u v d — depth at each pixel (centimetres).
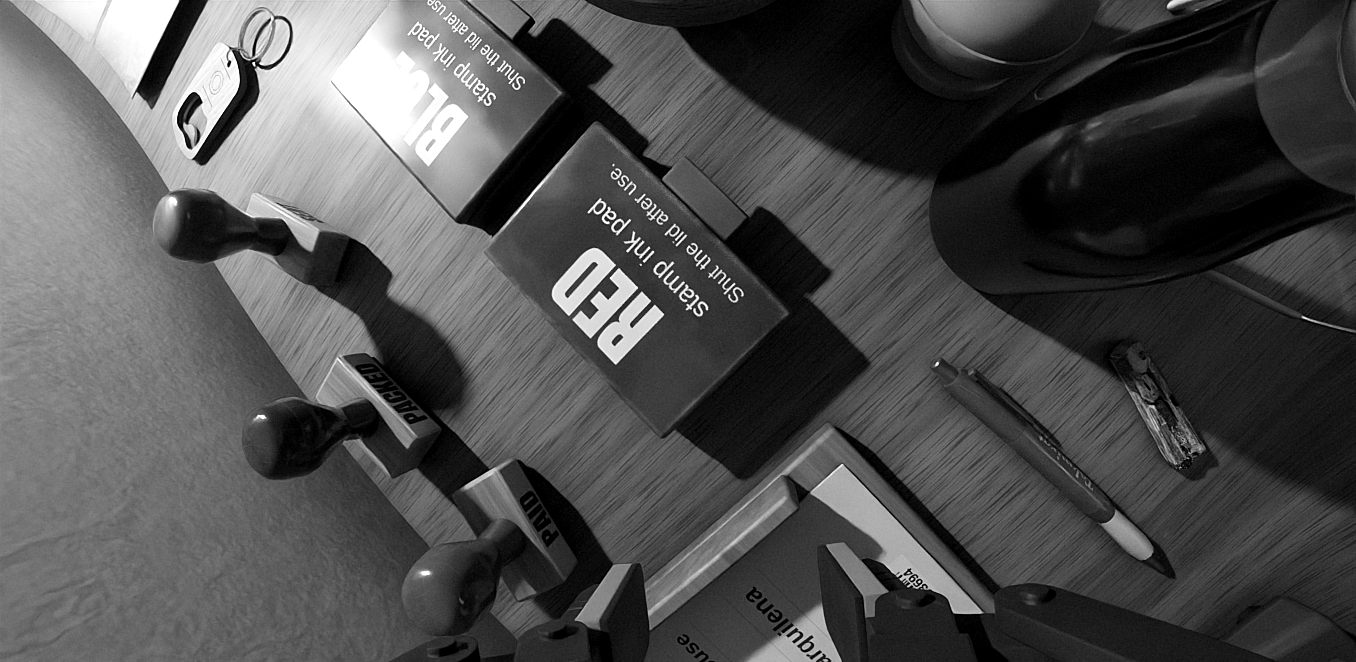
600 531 19.9
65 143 20.8
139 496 13.9
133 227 20.9
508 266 17.2
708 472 19.0
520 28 16.3
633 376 16.9
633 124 18.1
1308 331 14.8
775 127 17.4
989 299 16.8
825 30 16.8
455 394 20.3
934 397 17.5
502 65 16.6
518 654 7.0
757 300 16.0
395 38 17.1
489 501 18.1
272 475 13.9
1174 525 16.4
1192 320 15.6
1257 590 16.0
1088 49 15.3
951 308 17.1
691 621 18.3
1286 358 15.1
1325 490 15.2
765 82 17.3
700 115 17.8
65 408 13.7
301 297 21.2
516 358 19.7
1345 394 14.8
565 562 18.7
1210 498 16.0
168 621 12.2
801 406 18.2
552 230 16.8
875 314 17.5
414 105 17.2
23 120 20.0
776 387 18.3
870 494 16.8
